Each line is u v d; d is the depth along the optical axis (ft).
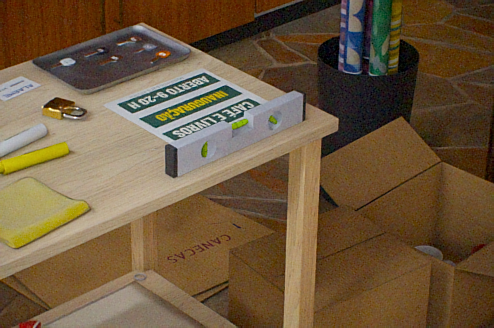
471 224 11.296
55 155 7.513
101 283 11.034
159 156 7.586
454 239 11.482
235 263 9.703
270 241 9.823
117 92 8.246
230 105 8.108
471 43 15.204
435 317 10.263
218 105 8.115
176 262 11.308
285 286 8.562
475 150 13.118
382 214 10.881
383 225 10.948
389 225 11.015
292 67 14.620
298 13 15.668
